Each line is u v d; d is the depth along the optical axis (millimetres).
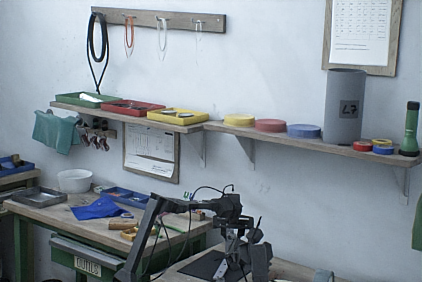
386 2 2208
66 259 2774
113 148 3162
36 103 3473
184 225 2716
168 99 2894
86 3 3123
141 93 2991
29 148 3570
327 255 2511
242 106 2651
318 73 2417
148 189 3056
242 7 2580
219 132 2745
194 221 2765
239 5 2587
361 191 2382
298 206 2558
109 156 3188
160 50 2801
